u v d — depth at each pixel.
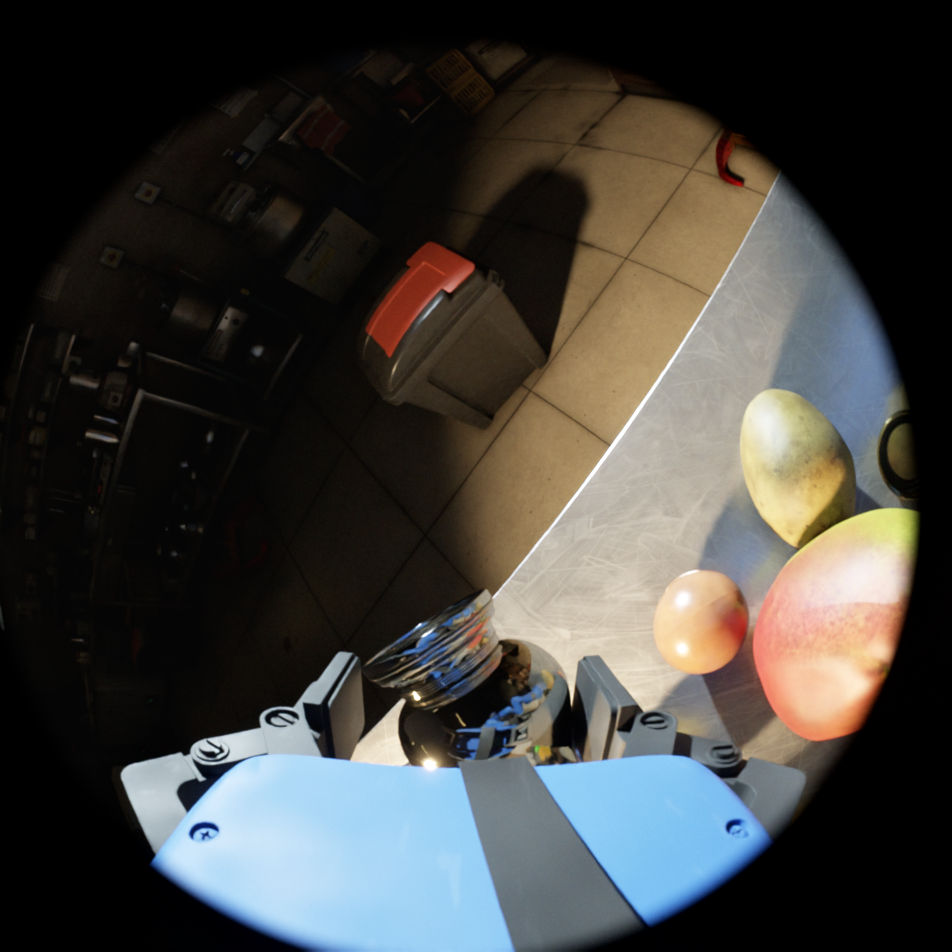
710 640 0.172
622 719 0.094
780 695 0.124
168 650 2.229
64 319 1.353
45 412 1.441
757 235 0.214
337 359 1.931
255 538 2.120
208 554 2.494
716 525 0.228
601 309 1.187
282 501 2.004
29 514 1.620
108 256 1.309
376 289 1.865
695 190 0.994
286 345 1.926
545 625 0.286
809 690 0.107
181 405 1.662
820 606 0.109
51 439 1.632
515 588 0.304
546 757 0.111
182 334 1.621
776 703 0.129
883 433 0.146
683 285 1.027
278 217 1.394
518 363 1.227
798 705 0.113
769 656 0.132
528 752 0.107
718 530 0.227
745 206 0.880
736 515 0.221
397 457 1.583
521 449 1.289
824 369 0.186
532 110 1.501
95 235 1.201
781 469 0.159
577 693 0.129
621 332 1.140
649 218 1.103
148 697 2.612
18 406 1.344
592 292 1.212
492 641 0.131
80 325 1.439
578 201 1.279
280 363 1.923
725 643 0.170
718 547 0.225
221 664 2.240
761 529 0.209
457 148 1.769
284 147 1.370
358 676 0.131
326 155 1.704
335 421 1.847
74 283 1.279
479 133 1.695
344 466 1.756
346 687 0.116
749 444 0.183
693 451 0.243
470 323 0.953
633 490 0.265
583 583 0.275
